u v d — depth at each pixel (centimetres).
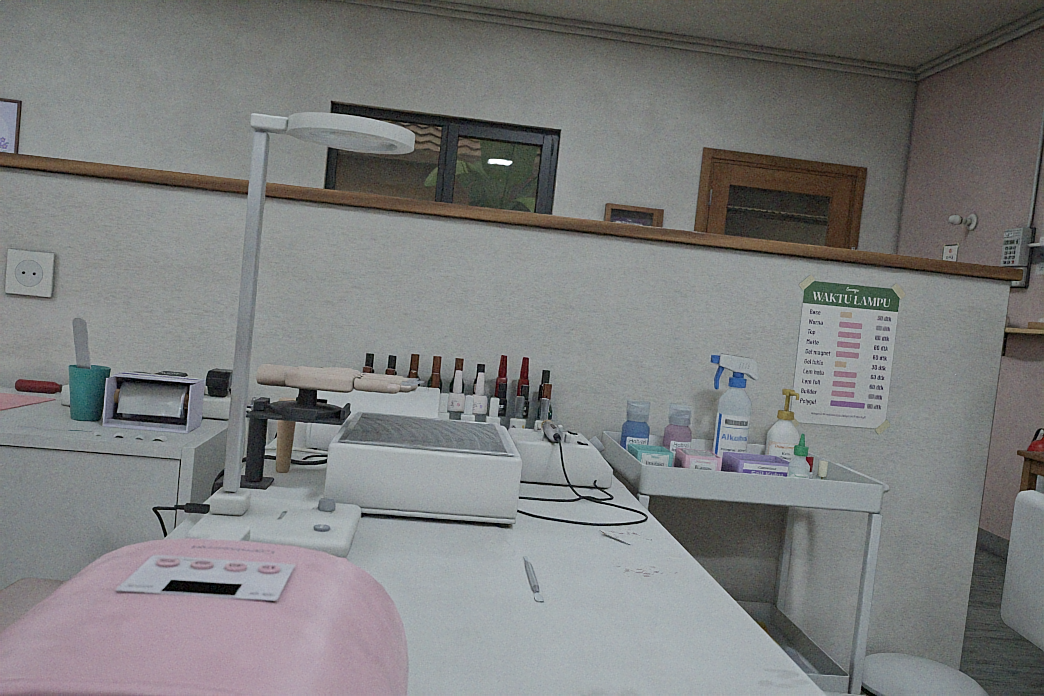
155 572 45.6
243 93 509.8
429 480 98.0
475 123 532.4
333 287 169.5
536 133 536.6
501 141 536.1
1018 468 424.3
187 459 126.4
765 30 506.3
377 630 47.1
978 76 488.1
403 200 168.4
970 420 185.3
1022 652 297.2
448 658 62.5
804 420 181.2
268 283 168.2
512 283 173.2
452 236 171.3
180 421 143.8
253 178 84.4
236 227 166.9
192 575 45.7
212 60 506.8
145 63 503.1
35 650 35.9
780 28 500.3
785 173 547.1
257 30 508.4
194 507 90.1
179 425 137.5
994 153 467.0
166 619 39.7
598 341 175.7
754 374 170.1
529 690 58.7
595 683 60.9
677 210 541.4
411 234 170.5
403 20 516.7
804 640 163.9
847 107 548.6
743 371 169.8
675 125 537.8
